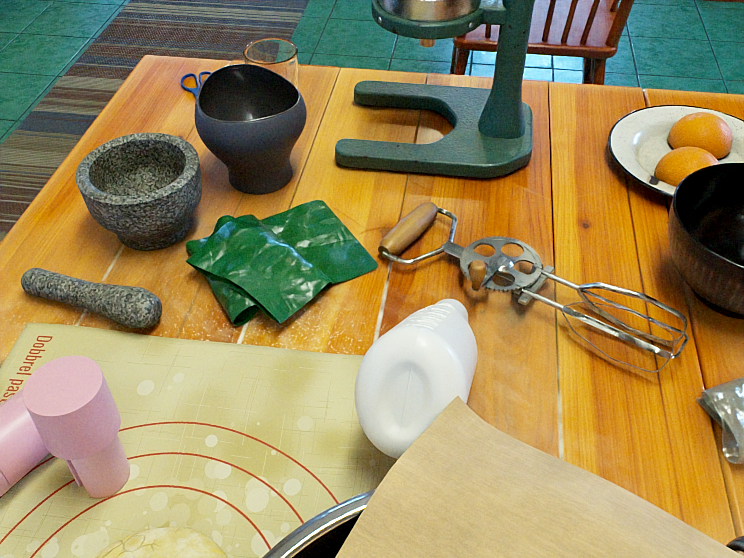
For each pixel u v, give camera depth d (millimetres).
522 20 800
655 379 661
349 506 450
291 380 663
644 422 629
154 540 521
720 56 2907
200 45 3006
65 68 2892
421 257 755
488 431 506
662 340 659
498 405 642
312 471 596
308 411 638
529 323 710
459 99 957
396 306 728
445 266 768
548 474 468
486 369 671
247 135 775
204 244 756
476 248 787
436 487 456
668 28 3082
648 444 613
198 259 742
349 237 798
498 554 429
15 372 673
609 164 893
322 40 3039
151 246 784
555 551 425
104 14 3229
